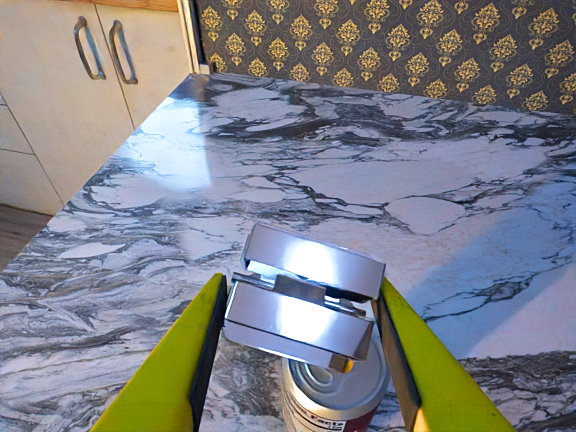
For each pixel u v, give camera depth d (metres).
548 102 0.608
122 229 0.432
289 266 0.143
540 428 0.293
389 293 0.146
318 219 0.446
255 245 0.144
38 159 1.241
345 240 0.424
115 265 0.397
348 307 0.162
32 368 0.322
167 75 0.905
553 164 0.522
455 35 0.574
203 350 0.118
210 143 0.550
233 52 0.677
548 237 0.429
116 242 0.419
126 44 0.874
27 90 1.045
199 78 0.690
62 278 0.385
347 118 0.600
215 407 0.302
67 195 1.340
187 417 0.101
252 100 0.636
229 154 0.532
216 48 0.679
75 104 1.038
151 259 0.403
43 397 0.306
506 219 0.449
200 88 0.664
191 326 0.127
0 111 1.128
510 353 0.334
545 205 0.466
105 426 0.094
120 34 0.861
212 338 0.129
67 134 1.127
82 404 0.302
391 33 0.593
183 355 0.115
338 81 0.667
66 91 1.014
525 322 0.356
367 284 0.145
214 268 0.396
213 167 0.512
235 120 0.593
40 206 1.431
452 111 0.617
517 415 0.299
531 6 0.526
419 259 0.406
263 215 0.450
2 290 0.375
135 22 0.832
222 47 0.675
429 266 0.400
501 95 0.618
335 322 0.139
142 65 0.903
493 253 0.413
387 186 0.488
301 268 0.143
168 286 0.380
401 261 0.404
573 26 0.531
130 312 0.359
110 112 1.028
